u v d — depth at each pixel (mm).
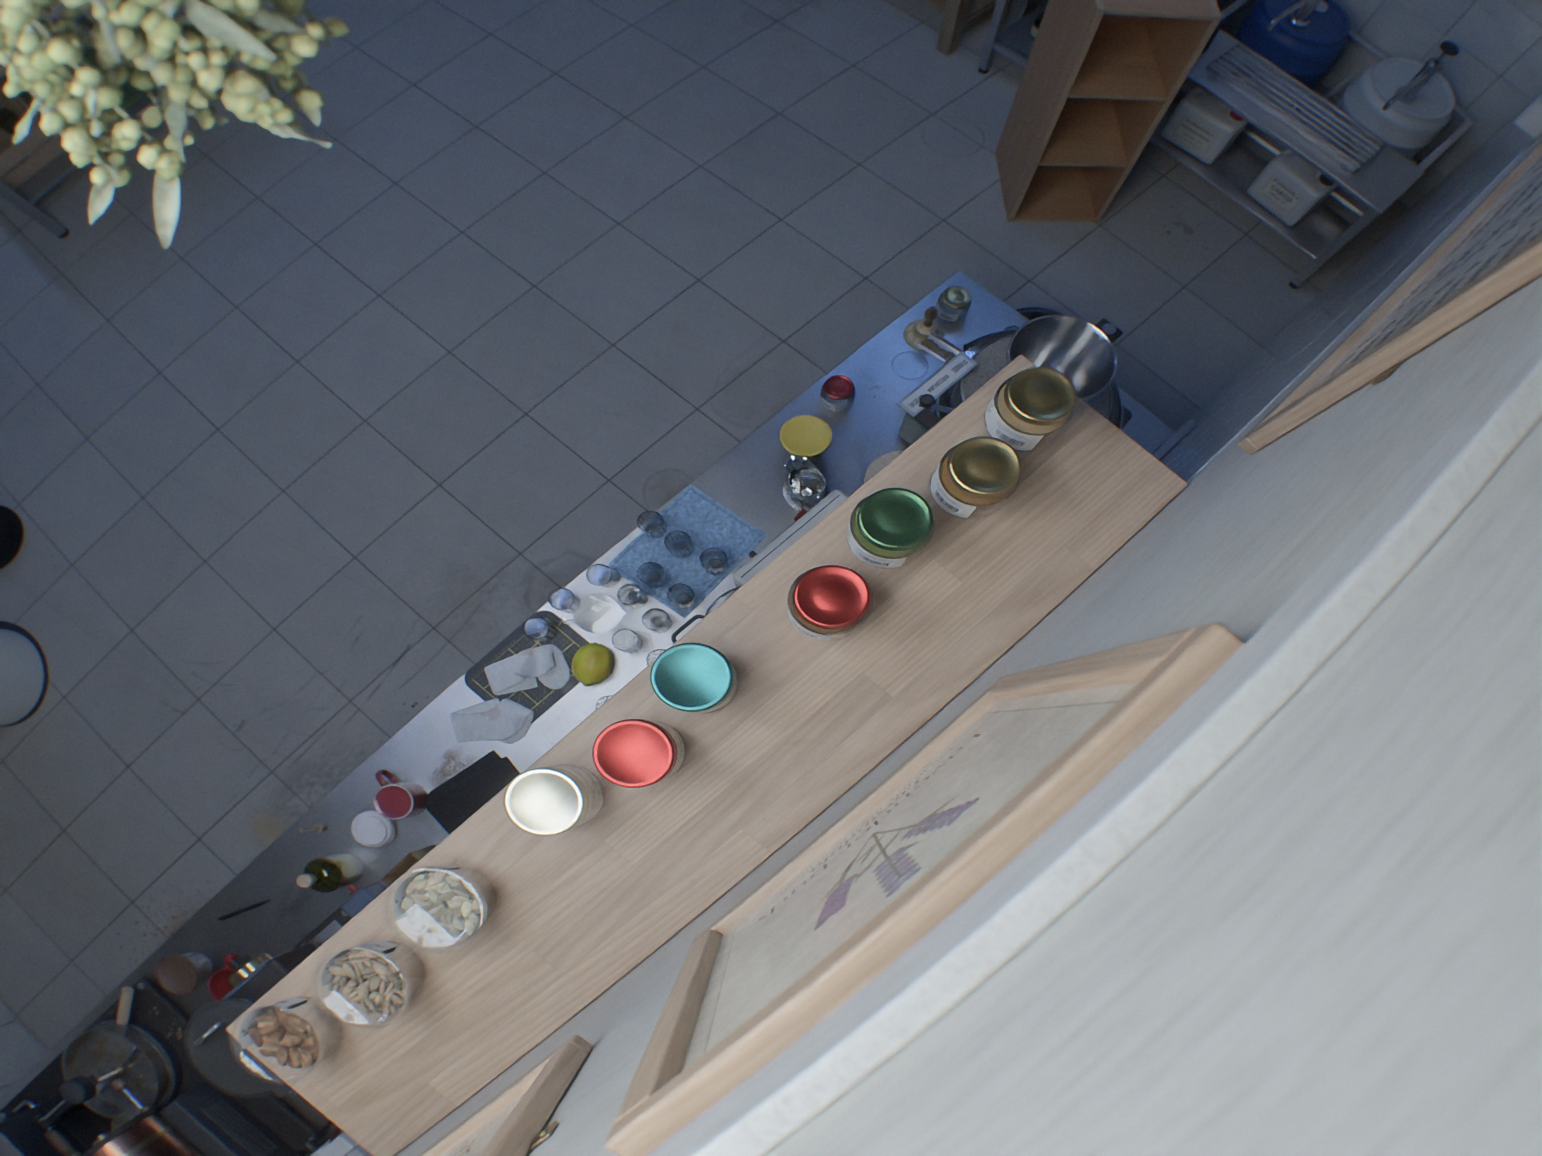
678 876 1074
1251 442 886
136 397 3069
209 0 260
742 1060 354
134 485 3026
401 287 3119
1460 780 178
